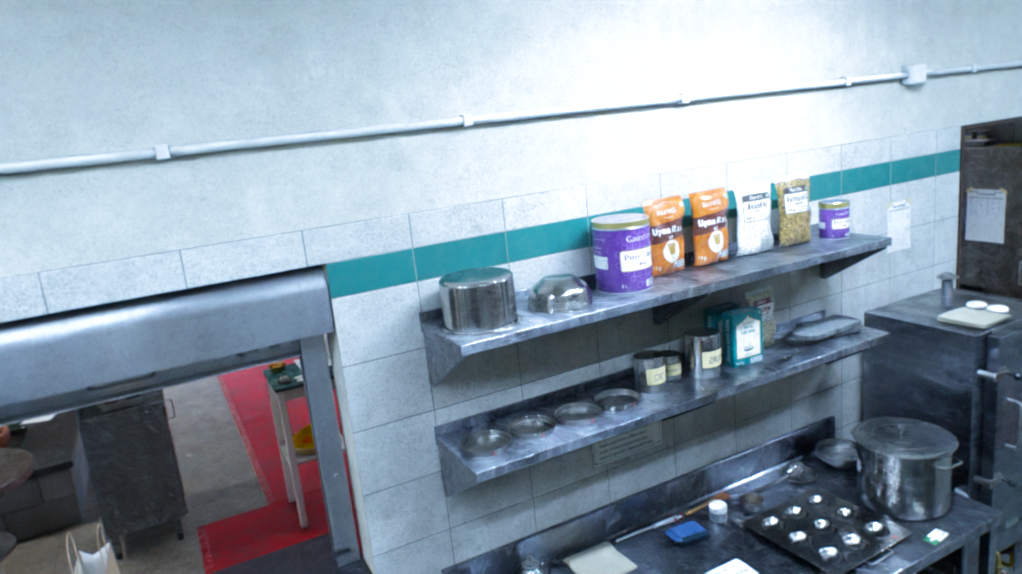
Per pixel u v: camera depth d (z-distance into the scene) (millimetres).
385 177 2031
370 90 1975
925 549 2338
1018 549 2994
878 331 2728
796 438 2960
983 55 3212
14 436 5378
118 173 1726
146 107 1733
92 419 4149
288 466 4742
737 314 2473
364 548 2276
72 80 1656
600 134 2341
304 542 2425
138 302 1816
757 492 2756
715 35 2499
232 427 6165
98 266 1731
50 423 5408
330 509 2223
